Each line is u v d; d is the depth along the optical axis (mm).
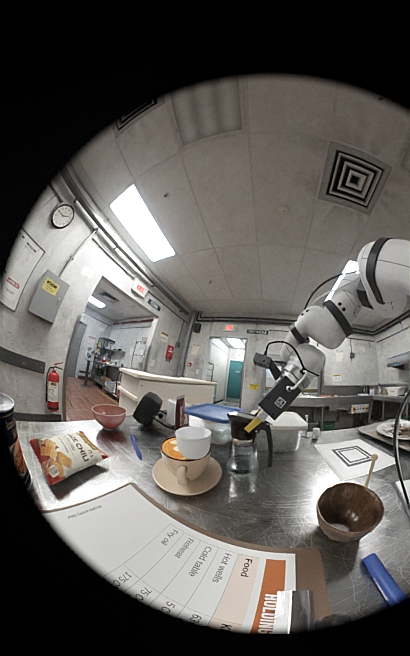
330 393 2489
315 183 490
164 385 905
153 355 1809
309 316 275
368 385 2511
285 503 133
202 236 1059
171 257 1261
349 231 889
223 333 2825
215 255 1377
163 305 1913
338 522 74
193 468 144
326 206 691
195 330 2731
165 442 169
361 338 2821
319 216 815
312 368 278
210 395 1629
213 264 1535
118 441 145
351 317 239
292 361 298
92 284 490
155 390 803
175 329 2393
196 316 2947
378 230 737
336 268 1461
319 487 168
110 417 160
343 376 2595
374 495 79
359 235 890
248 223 965
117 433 169
